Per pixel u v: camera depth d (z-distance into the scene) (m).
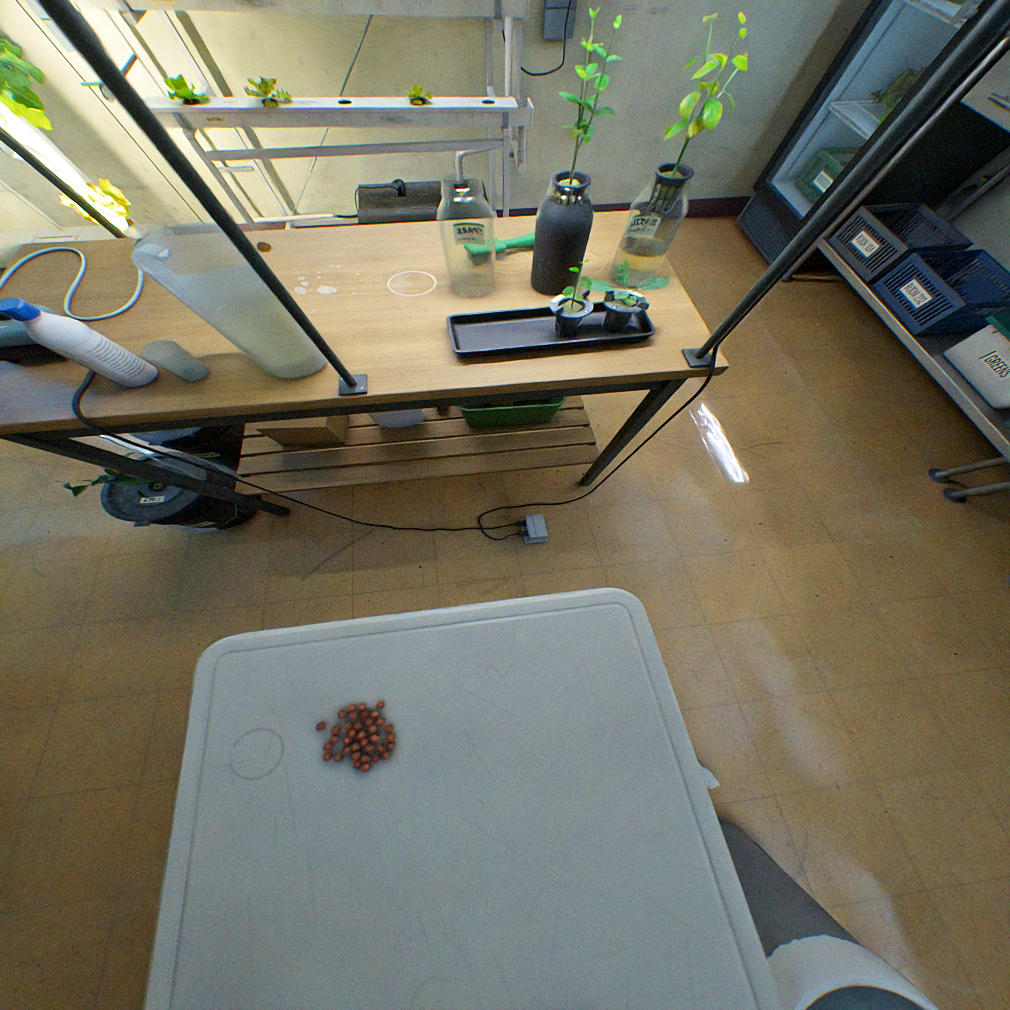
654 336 0.564
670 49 1.364
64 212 1.679
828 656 1.075
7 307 0.380
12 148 1.057
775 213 1.711
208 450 1.191
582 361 0.540
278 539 1.213
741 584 1.163
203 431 1.100
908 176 1.418
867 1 1.297
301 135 1.496
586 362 0.539
